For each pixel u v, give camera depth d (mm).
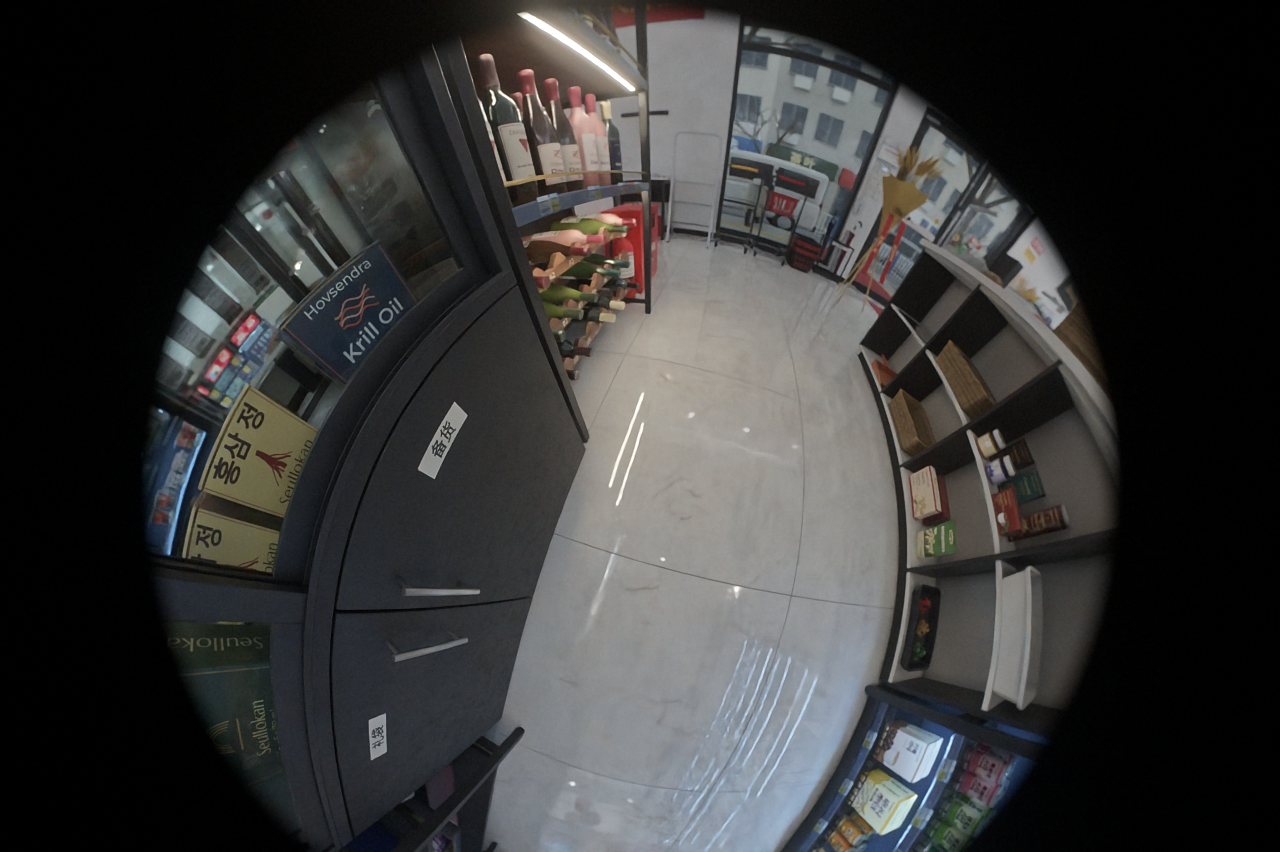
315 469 90
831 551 644
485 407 280
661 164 1012
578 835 288
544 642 609
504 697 462
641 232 774
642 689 551
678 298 1141
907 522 560
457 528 281
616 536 710
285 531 63
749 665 552
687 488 748
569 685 560
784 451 775
